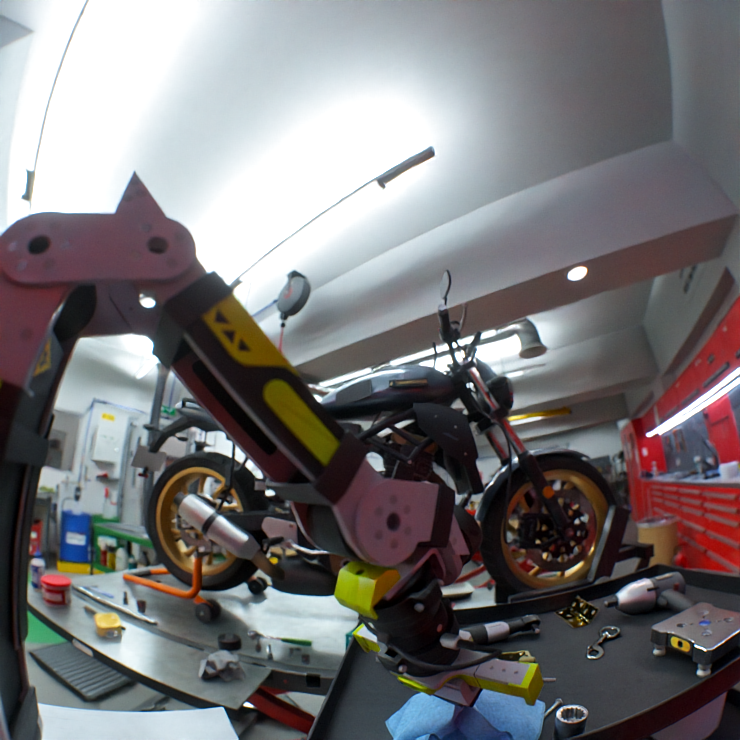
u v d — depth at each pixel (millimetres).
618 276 1474
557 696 218
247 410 150
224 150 1479
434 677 164
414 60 1046
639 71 790
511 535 2656
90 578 842
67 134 1054
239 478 1114
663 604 306
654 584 353
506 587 862
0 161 895
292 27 867
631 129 1138
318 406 171
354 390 1115
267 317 3281
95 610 605
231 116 1281
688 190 1015
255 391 150
